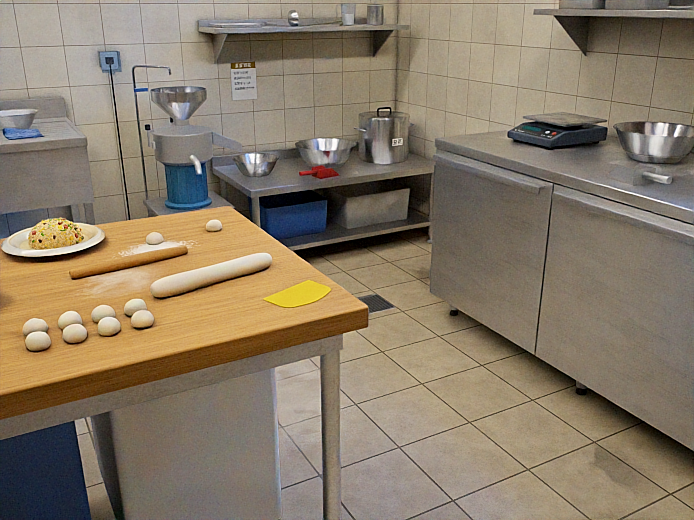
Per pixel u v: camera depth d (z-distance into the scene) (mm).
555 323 2526
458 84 3881
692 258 1980
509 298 2732
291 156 4206
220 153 4008
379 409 2506
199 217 1978
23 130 3051
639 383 2230
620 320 2254
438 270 3141
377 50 4228
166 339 1263
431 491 2086
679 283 2032
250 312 1373
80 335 1245
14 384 1115
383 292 3516
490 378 2713
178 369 1232
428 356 2881
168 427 1570
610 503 2036
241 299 1433
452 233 2995
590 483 2121
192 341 1256
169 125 3812
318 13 4032
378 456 2247
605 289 2287
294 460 2228
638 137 2452
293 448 2288
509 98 3536
